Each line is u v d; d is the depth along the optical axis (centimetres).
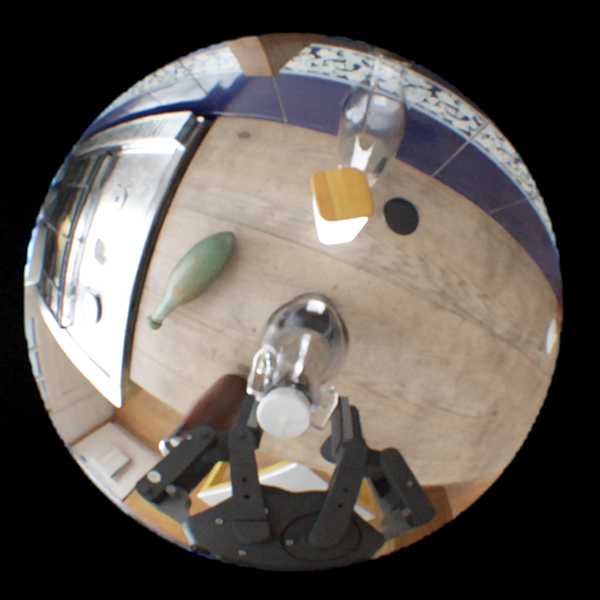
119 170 42.4
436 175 35.0
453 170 30.0
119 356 44.2
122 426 157.0
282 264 41.0
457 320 38.2
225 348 43.4
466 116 14.7
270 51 7.6
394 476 8.5
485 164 22.0
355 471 9.0
